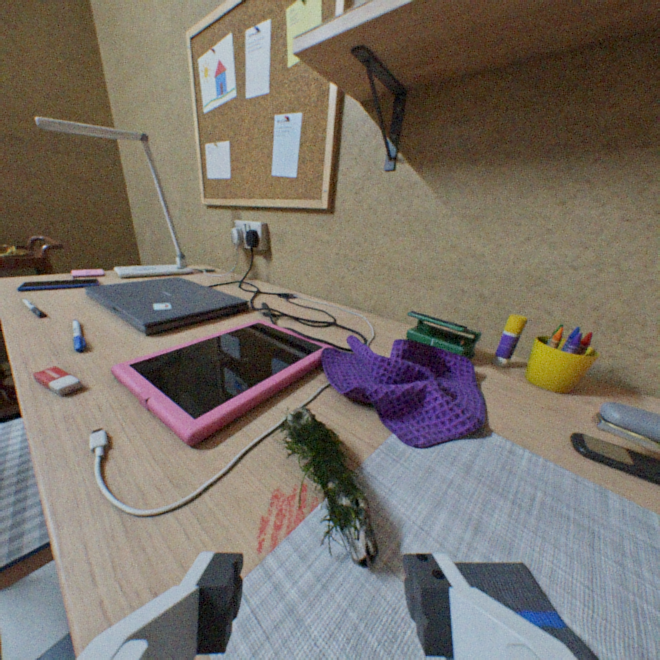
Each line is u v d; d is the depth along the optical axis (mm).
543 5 298
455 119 469
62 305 563
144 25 998
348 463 242
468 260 513
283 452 248
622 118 354
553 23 321
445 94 469
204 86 853
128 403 295
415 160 527
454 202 503
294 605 148
